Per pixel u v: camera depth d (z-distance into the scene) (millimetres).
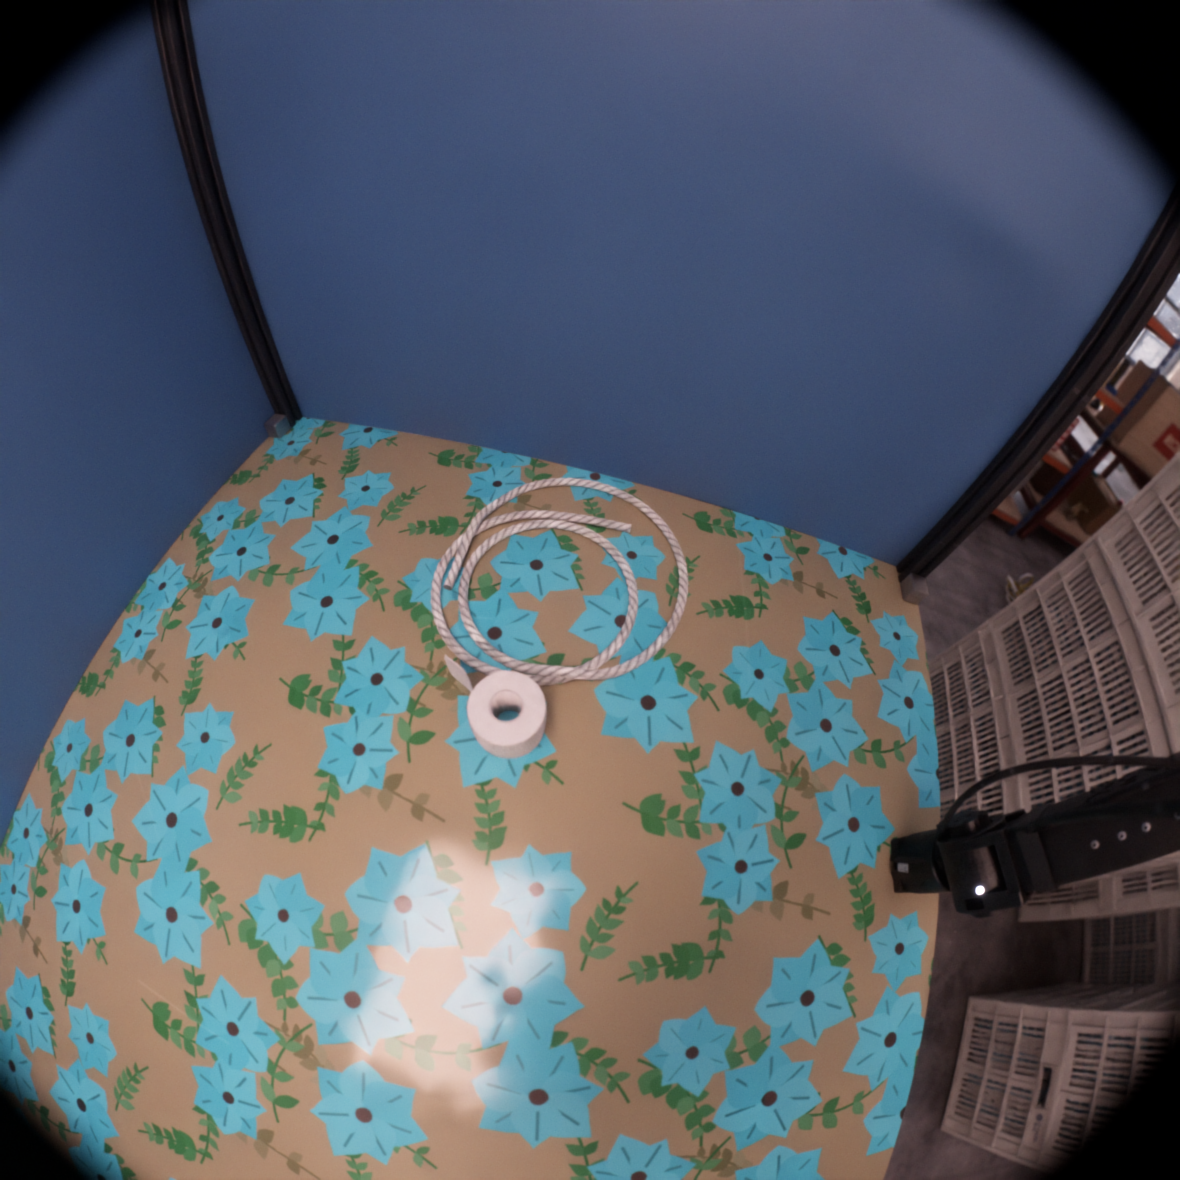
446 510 519
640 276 348
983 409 318
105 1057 157
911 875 294
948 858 242
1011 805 681
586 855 331
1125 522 511
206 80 189
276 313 458
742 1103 215
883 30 111
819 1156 176
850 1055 230
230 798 322
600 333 409
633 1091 225
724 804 358
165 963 229
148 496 410
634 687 414
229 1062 196
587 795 358
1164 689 376
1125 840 125
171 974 225
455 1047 239
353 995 251
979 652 942
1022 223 174
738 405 430
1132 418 996
